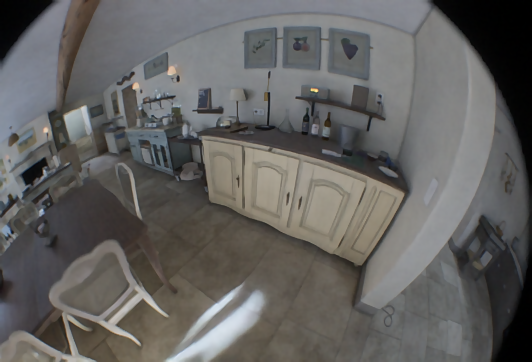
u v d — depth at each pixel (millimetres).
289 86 1529
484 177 681
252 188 1712
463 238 1227
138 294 877
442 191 451
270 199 1665
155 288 1371
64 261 647
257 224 2018
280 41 1214
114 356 843
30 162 2246
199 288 1402
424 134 667
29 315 329
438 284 1136
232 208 2098
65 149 2346
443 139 427
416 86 687
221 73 1822
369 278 1151
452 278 1115
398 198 941
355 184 1098
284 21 1011
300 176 1369
